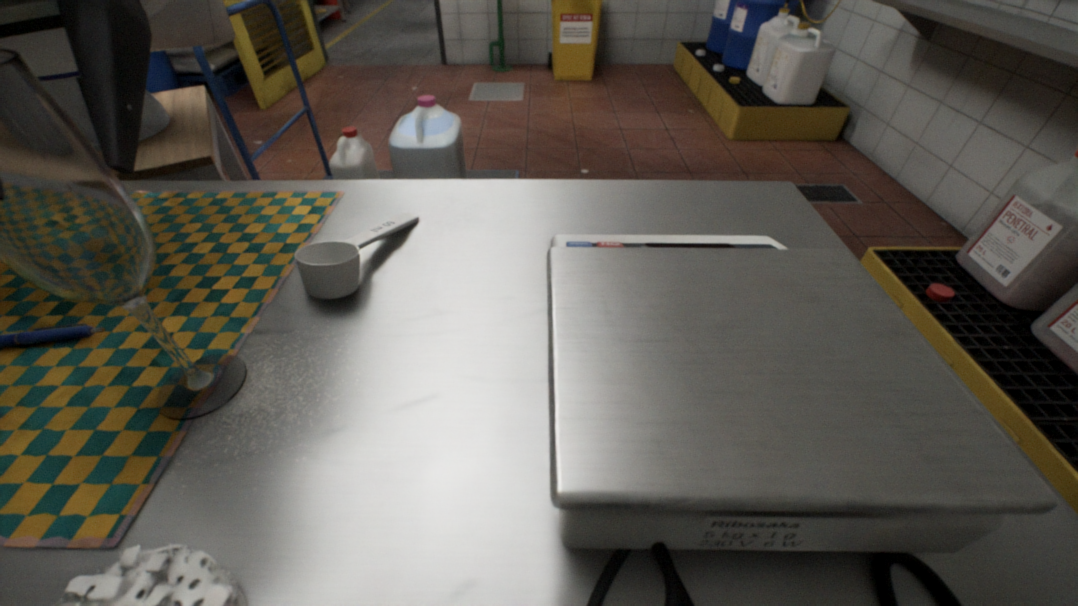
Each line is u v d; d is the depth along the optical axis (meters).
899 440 0.209
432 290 0.403
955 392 0.228
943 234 1.990
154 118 0.790
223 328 0.368
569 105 3.207
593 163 2.521
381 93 3.441
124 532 0.251
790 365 0.242
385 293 0.401
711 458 0.203
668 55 3.923
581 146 2.690
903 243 1.941
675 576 0.210
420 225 0.482
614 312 0.274
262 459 0.284
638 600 0.226
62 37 0.666
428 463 0.282
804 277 0.297
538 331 0.365
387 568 0.238
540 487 0.270
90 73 0.221
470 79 3.675
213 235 0.469
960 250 1.571
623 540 0.220
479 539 0.248
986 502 0.189
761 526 0.205
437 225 0.481
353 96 3.398
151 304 0.391
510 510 0.260
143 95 0.242
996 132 1.847
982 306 1.364
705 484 0.194
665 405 0.224
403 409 0.311
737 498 0.191
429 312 0.383
